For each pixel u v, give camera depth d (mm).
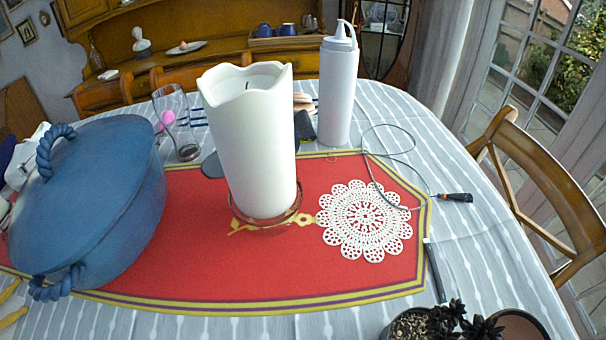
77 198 191
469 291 245
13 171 332
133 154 264
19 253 144
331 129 441
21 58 966
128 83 767
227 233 331
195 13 1217
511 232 288
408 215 345
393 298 254
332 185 396
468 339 109
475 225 320
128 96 780
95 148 242
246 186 243
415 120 550
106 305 233
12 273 223
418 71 1512
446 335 128
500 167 511
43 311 197
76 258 174
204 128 543
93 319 213
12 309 177
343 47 329
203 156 464
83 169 215
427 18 1213
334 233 329
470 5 799
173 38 1304
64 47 1085
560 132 638
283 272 288
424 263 284
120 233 229
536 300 199
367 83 693
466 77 1223
